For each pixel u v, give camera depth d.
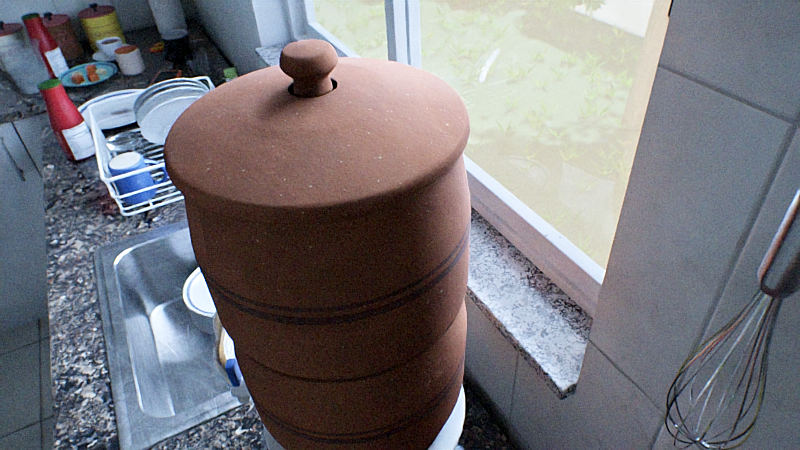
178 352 1.186
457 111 0.455
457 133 0.431
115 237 1.229
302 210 0.370
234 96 0.463
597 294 0.681
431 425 0.592
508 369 0.776
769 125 0.332
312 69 0.417
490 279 0.762
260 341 0.470
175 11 2.174
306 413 0.525
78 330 1.023
